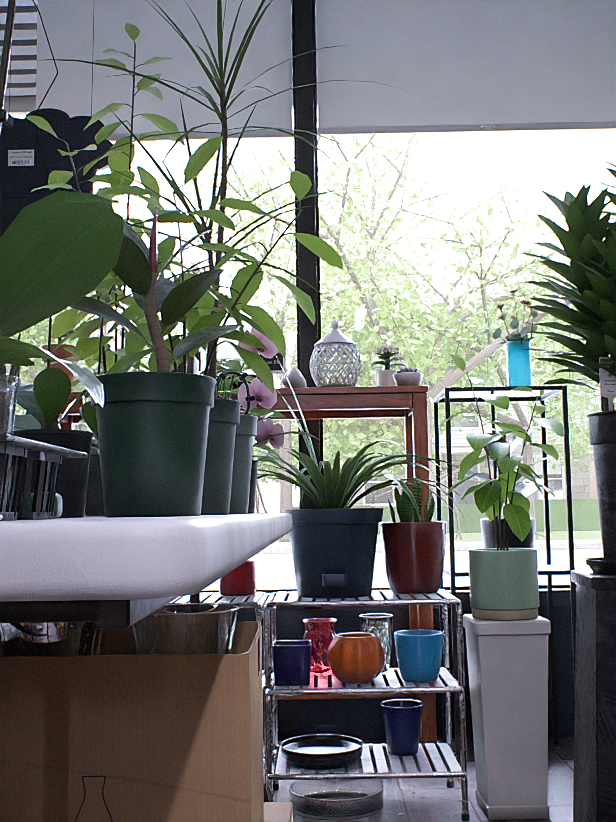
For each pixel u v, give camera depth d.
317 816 2.400
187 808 1.095
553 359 2.138
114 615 0.638
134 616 0.654
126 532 0.575
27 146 3.340
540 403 3.192
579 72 3.435
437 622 3.226
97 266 0.857
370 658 2.418
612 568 2.041
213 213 1.581
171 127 2.364
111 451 1.108
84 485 1.285
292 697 3.033
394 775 2.356
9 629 1.149
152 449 1.094
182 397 1.103
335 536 2.451
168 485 1.099
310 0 3.451
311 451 2.632
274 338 1.534
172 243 1.554
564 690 3.198
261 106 3.438
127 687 1.108
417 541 2.521
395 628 3.226
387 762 2.902
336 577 2.428
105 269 0.861
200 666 1.112
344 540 2.454
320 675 2.568
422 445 2.880
